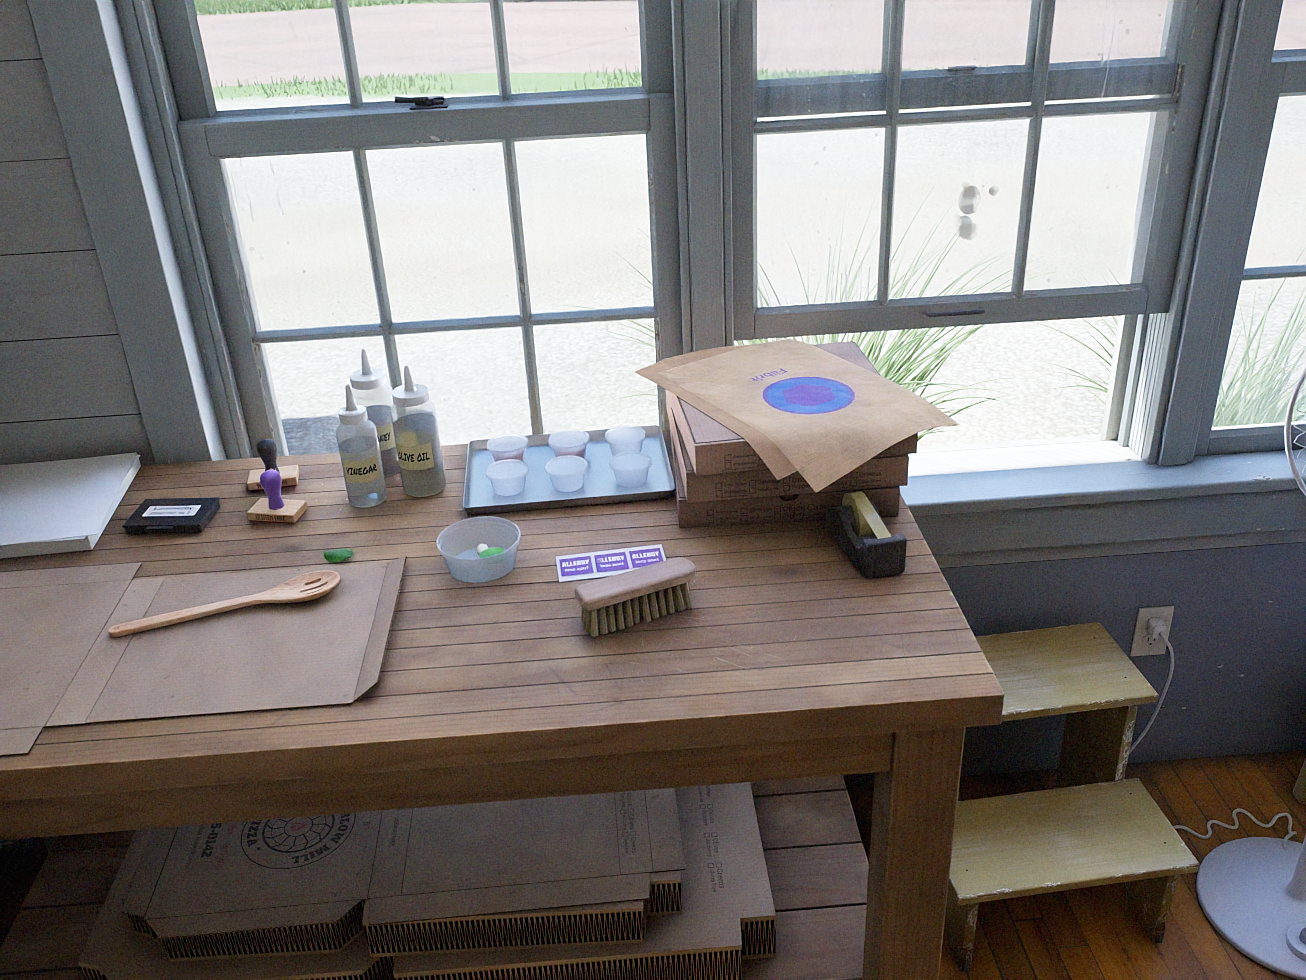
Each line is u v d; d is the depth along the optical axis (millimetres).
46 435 1958
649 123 1859
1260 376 2160
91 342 1886
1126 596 2255
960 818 2073
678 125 1837
